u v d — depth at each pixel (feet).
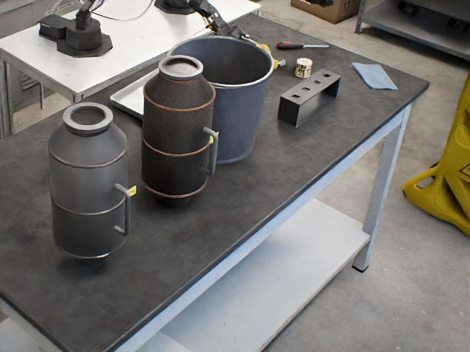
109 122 4.911
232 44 6.946
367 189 11.007
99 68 8.284
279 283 8.469
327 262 8.775
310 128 7.230
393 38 15.261
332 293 9.228
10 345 7.639
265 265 8.708
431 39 14.400
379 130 7.784
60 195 5.093
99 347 4.939
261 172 6.612
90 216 5.104
